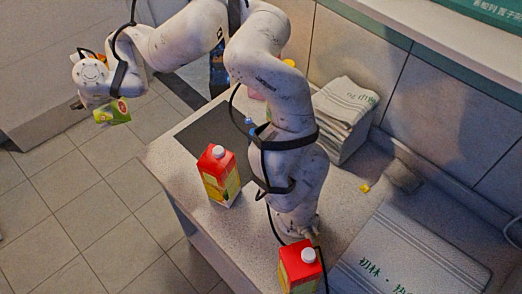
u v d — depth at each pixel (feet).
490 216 3.321
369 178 3.663
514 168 2.934
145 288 5.821
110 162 7.166
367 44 3.265
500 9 1.780
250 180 3.666
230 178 3.212
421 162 3.549
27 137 7.142
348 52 3.488
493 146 2.950
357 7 2.029
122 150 7.321
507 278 3.058
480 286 3.065
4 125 6.698
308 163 2.568
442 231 3.345
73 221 6.490
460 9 1.898
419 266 3.159
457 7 1.902
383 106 3.569
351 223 3.399
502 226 3.292
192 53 2.205
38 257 6.149
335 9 3.301
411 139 3.558
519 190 3.024
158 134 7.528
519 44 1.768
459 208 3.467
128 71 2.695
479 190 3.322
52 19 6.140
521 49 1.749
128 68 2.697
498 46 1.766
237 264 3.208
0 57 5.978
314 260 2.564
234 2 2.246
